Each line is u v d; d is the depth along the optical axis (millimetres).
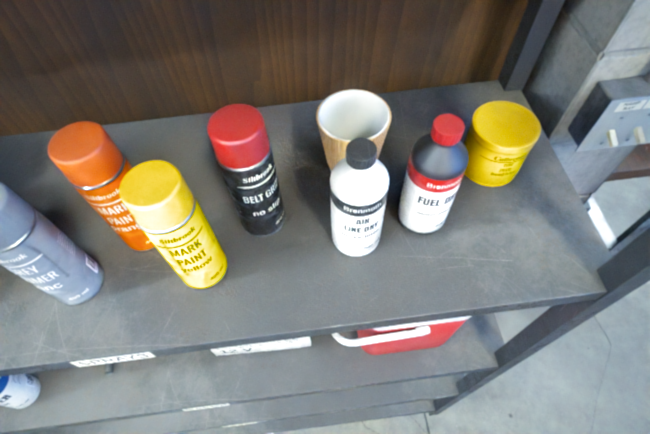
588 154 830
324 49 737
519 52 682
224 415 1216
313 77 785
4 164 704
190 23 668
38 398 921
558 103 735
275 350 954
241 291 565
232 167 474
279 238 606
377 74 797
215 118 461
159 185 414
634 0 549
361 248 561
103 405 907
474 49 774
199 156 695
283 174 668
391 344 864
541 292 546
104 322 550
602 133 693
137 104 791
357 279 567
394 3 679
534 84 801
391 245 592
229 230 616
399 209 595
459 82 838
